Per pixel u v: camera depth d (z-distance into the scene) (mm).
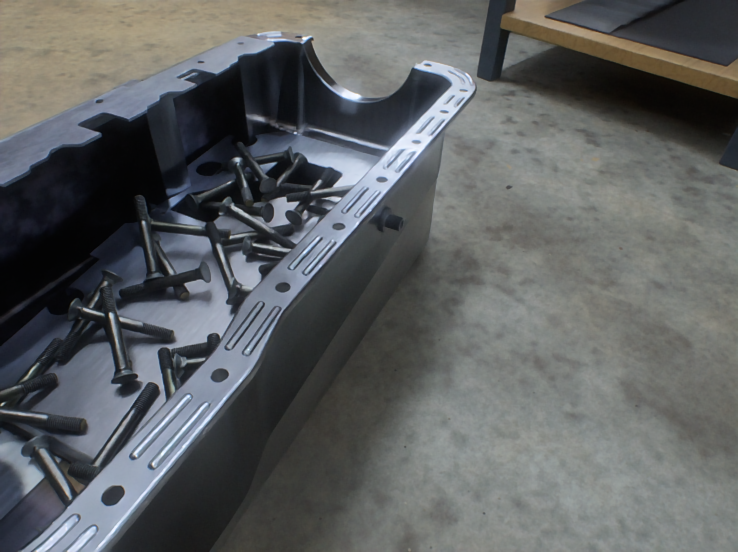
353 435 446
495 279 599
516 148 830
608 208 716
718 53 825
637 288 598
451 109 478
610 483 424
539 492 416
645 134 884
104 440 371
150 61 1025
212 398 241
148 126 492
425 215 585
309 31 1194
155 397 393
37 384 387
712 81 774
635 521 402
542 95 986
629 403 482
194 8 1279
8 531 333
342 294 427
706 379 506
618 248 651
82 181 497
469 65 1082
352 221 346
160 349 410
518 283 596
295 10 1303
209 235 460
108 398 392
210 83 583
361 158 598
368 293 489
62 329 435
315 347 410
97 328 435
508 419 464
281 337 349
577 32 881
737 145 789
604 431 459
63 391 397
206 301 452
